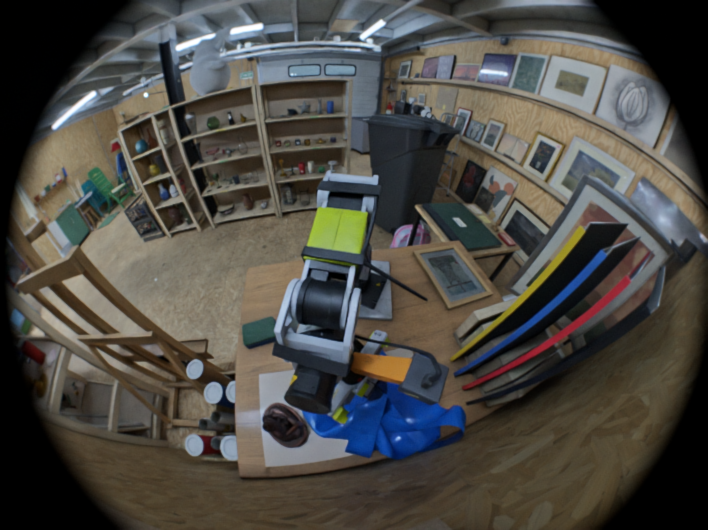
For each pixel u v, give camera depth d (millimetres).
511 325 378
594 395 130
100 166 2370
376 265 700
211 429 519
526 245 1911
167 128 1428
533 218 1774
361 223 245
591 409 110
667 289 142
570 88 861
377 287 625
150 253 1865
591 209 318
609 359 184
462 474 149
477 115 2133
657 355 68
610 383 121
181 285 1598
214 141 1766
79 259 230
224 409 744
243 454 312
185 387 937
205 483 208
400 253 768
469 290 653
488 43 1414
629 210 230
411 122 1291
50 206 1121
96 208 2352
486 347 413
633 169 636
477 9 850
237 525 89
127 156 1180
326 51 3340
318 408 197
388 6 1298
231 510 121
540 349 229
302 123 1935
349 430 336
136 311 429
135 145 1199
